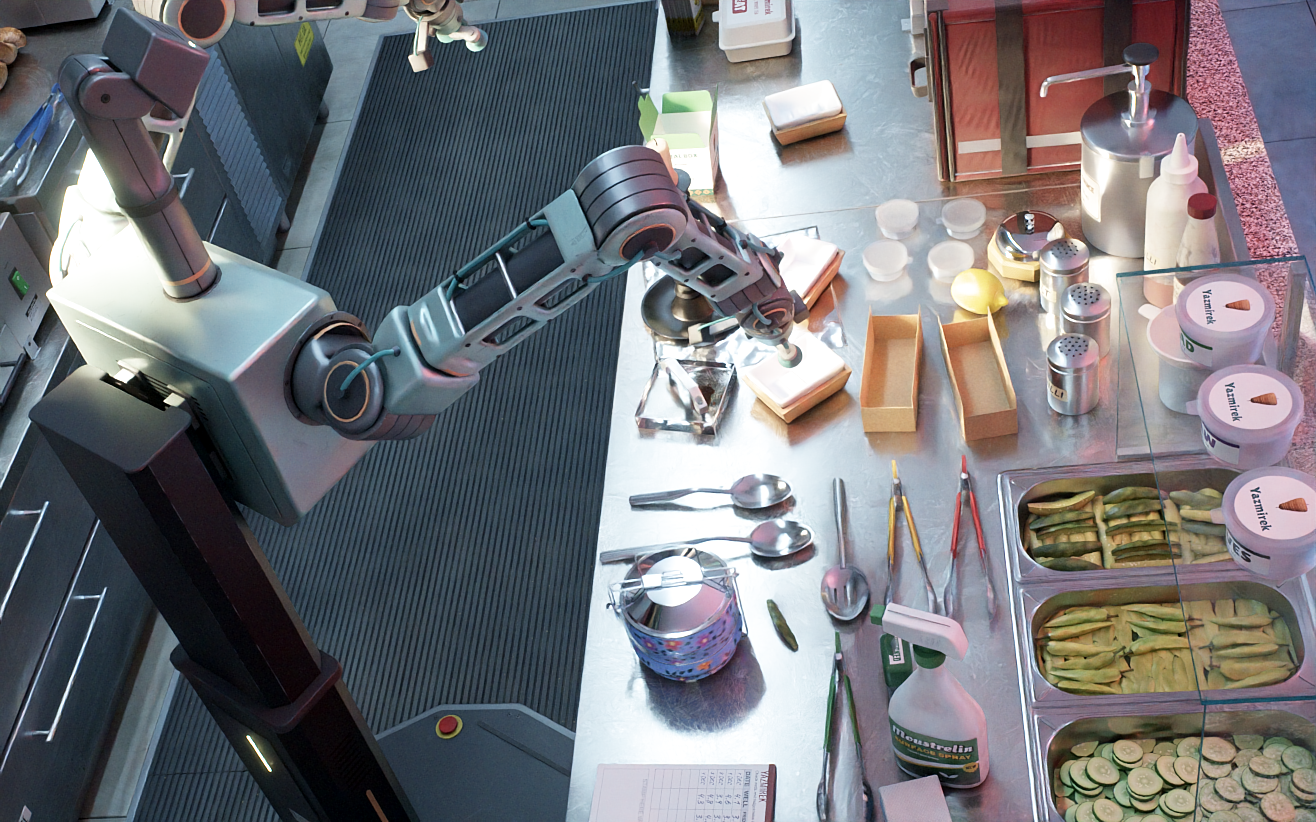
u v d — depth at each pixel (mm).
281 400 1753
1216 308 1714
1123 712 1814
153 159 1689
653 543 2123
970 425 2119
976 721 1711
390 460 3635
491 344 1679
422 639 3257
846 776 1828
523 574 3327
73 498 3060
